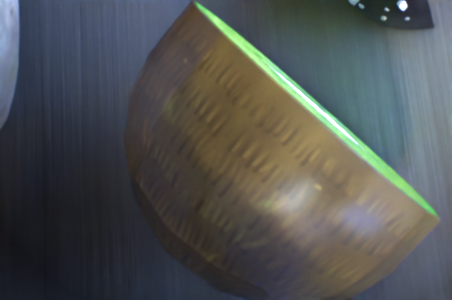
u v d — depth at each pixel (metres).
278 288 0.107
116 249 0.161
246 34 0.164
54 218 0.167
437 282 0.141
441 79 0.150
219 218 0.103
